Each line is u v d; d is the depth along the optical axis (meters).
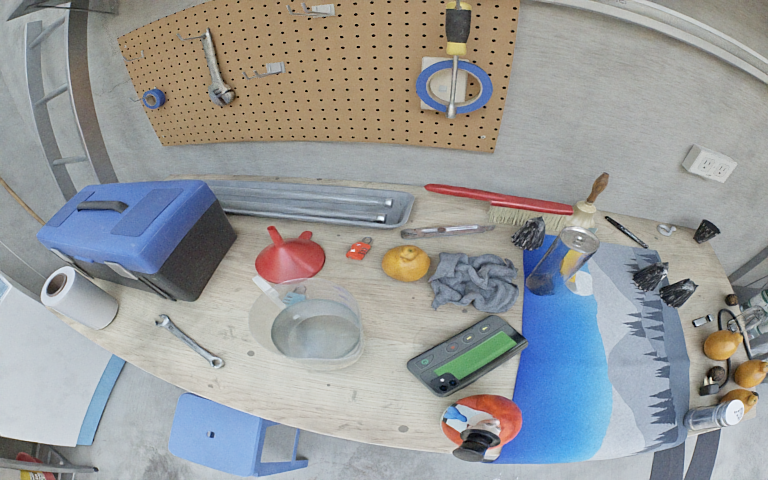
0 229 0.634
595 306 0.431
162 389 0.993
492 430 0.214
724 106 0.288
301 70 0.440
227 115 0.550
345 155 0.642
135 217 0.365
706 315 0.388
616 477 0.622
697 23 0.161
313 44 0.388
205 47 0.377
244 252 0.539
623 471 0.637
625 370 0.337
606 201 0.595
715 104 0.296
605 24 0.261
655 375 0.321
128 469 0.610
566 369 0.354
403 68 0.415
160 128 0.599
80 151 0.746
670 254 0.510
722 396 0.255
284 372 0.371
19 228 0.745
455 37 0.296
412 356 0.391
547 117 0.461
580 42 0.309
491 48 0.351
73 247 0.340
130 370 1.039
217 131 0.595
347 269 0.507
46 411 0.495
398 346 0.404
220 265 0.516
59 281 0.341
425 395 0.347
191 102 0.521
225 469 0.480
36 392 0.493
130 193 0.421
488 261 0.487
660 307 0.415
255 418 0.616
